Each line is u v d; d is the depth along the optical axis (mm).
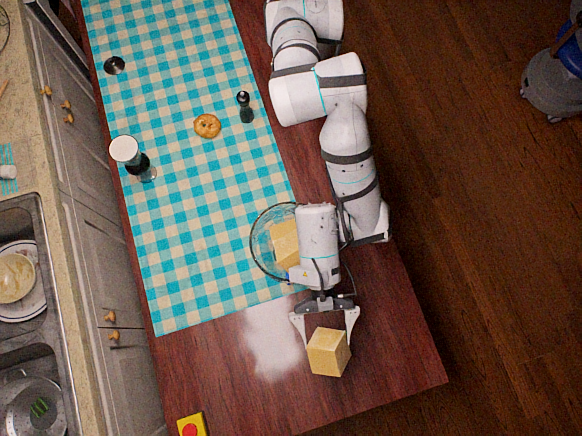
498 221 2152
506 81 2366
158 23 1550
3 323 1321
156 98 1468
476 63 2397
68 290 1159
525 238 2128
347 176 891
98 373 1237
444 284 2069
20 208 1226
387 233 1012
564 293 2056
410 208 2172
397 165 2234
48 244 1191
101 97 1471
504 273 2082
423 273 2083
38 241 1193
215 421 1197
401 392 1216
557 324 2017
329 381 1224
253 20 1553
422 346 1249
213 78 1489
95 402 1098
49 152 1295
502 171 2224
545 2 2505
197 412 1187
